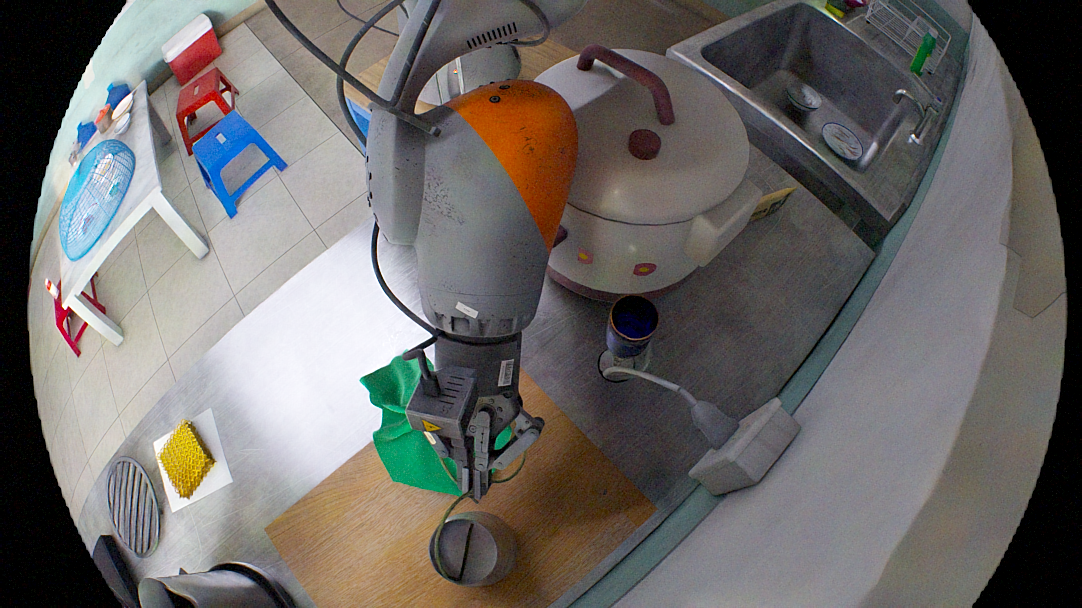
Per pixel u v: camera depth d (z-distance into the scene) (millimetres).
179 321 1559
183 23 2094
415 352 331
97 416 1359
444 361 412
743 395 626
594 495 572
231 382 627
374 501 564
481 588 521
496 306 380
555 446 598
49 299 1604
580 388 632
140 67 2020
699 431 607
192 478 535
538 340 660
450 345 404
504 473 583
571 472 584
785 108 1267
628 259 549
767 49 1183
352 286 693
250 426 600
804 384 513
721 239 502
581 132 486
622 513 562
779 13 1072
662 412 618
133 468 536
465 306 376
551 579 528
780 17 1093
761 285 695
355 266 707
